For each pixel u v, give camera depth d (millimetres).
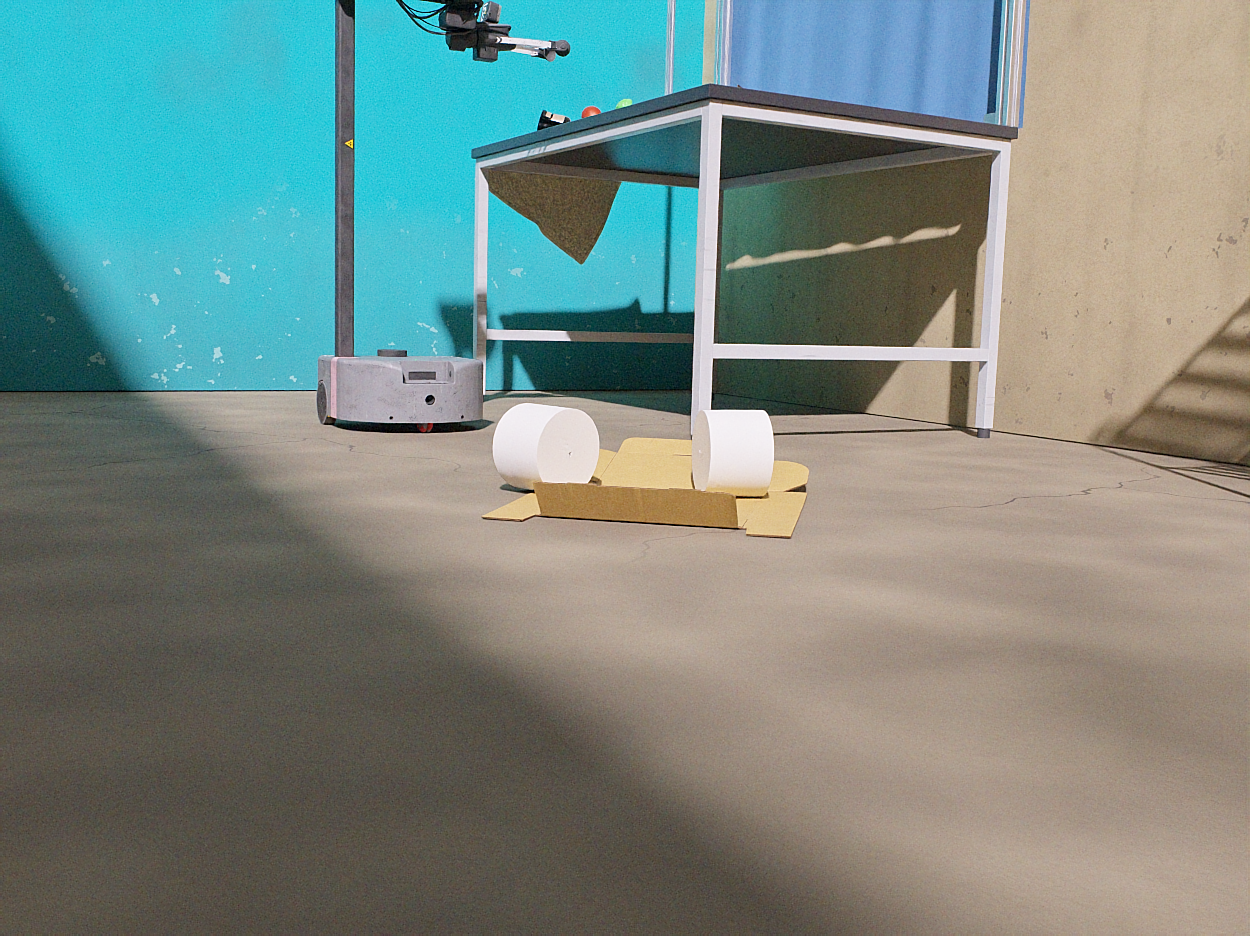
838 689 913
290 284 3862
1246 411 2525
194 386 3767
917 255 3424
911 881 602
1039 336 3028
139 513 1579
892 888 594
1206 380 2608
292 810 665
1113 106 2803
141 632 1012
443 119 4021
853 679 940
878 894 587
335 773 719
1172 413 2687
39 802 664
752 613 1142
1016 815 687
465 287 4127
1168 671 987
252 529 1491
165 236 3675
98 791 682
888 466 2342
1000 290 2949
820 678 940
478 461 2230
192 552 1343
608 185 3836
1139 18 2730
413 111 3972
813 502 1850
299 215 3848
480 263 3603
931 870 615
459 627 1060
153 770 715
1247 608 1221
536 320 4260
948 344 3323
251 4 3705
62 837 622
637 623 1092
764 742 794
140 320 3673
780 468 2008
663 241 4449
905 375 3486
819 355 2703
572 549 1425
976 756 779
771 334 4091
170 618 1060
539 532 1529
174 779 702
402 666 939
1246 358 2521
